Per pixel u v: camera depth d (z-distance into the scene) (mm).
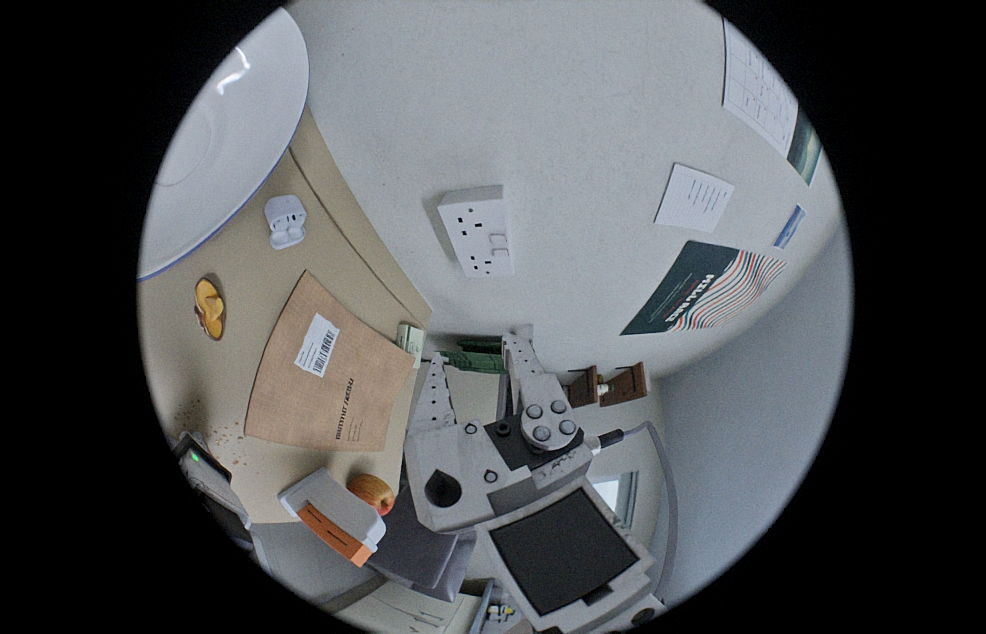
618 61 84
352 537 66
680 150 142
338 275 241
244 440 55
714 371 734
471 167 224
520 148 197
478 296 473
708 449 546
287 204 127
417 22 62
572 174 216
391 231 321
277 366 129
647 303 424
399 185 246
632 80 97
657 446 55
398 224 308
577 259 341
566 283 401
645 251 297
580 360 843
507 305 494
